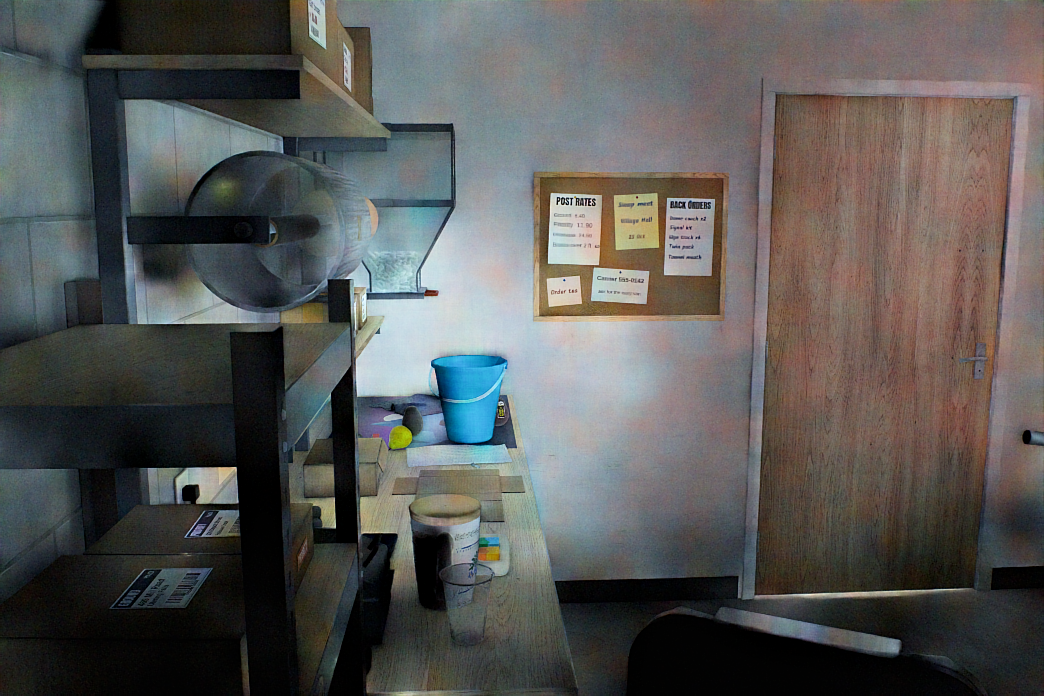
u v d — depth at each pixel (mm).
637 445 3699
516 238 3539
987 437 3789
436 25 3397
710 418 3699
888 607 3730
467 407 2802
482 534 2013
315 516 2034
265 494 765
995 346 3725
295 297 1601
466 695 1407
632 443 3696
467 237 3528
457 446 2716
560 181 3505
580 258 3555
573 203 3520
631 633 3518
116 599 910
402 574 1846
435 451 2689
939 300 3679
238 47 1330
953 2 3493
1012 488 3826
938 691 901
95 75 1261
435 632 1596
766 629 973
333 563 1237
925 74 3531
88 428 750
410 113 3442
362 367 3584
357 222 1677
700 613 1031
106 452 754
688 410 3688
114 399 767
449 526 1641
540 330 3602
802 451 3746
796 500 3778
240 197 1709
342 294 1257
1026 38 3531
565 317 3583
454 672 1458
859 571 3846
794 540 3806
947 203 3618
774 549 3807
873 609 3713
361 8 3372
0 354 994
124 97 1279
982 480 3814
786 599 3815
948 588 3883
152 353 1001
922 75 3531
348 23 3378
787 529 3796
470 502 1718
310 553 1237
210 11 1322
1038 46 3539
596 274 3569
